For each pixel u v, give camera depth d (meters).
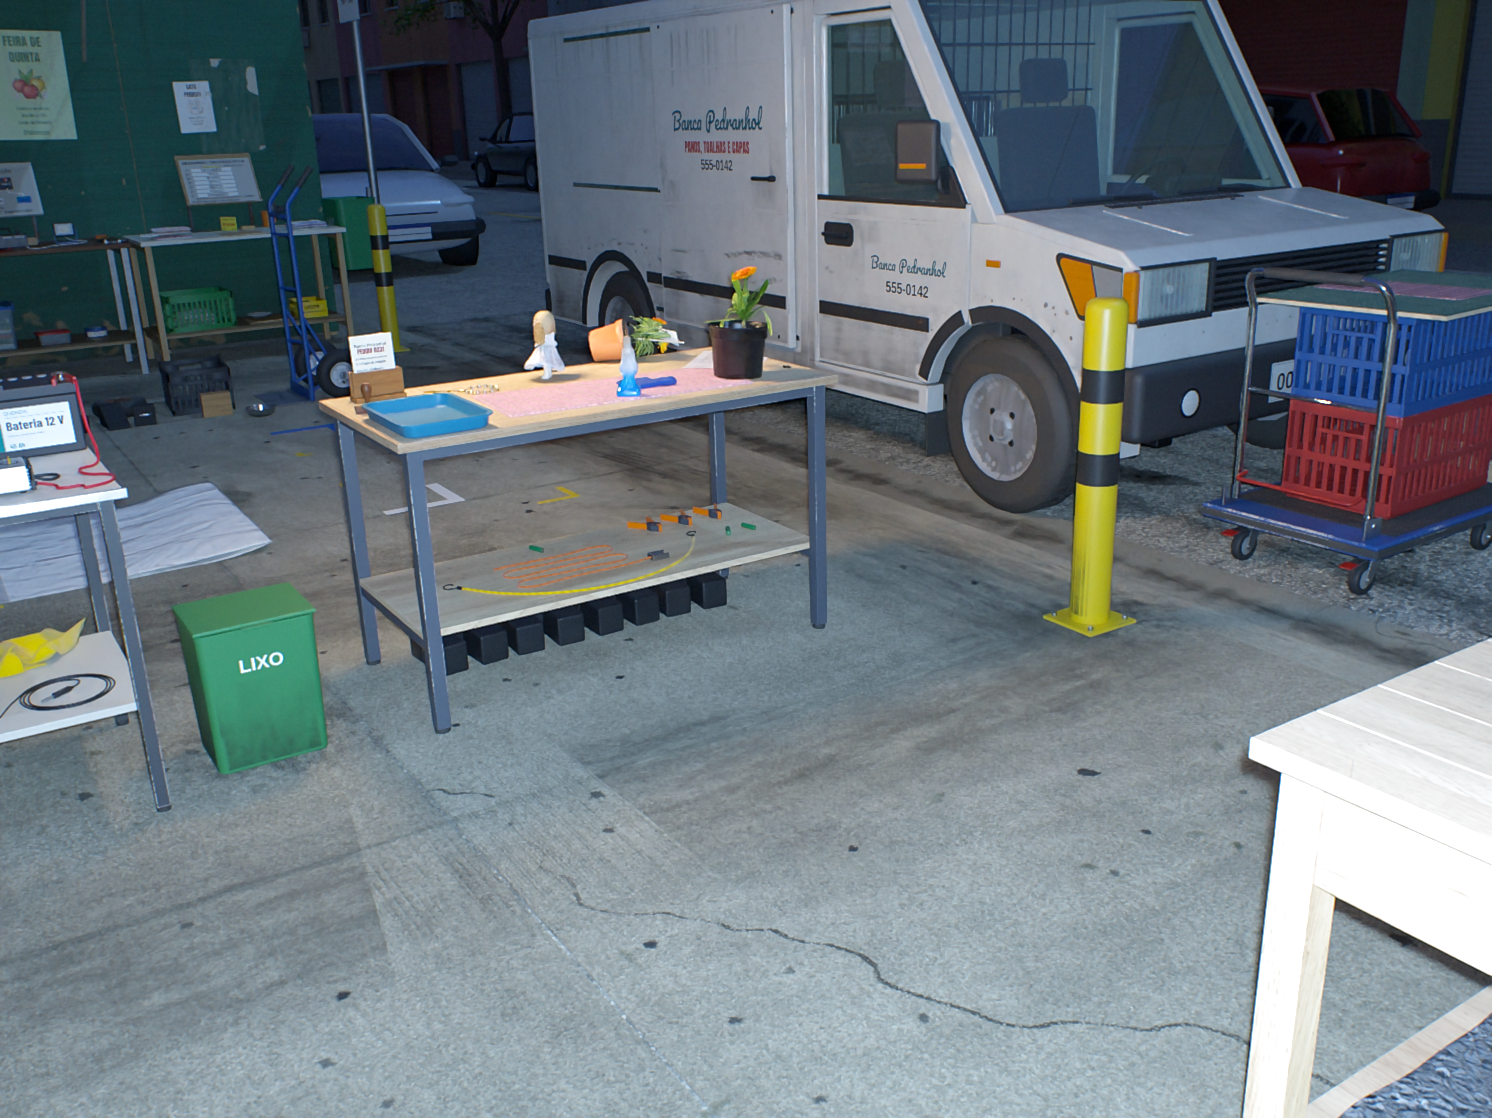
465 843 2.687
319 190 8.778
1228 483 5.009
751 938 2.351
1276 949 1.479
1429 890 1.309
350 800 2.871
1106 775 2.879
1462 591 3.866
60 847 2.718
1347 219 4.691
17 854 2.697
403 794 2.889
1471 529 4.405
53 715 2.734
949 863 2.564
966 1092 1.970
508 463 5.613
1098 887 2.471
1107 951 2.285
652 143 6.210
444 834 2.723
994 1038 2.082
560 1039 2.109
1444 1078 1.643
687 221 6.004
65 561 4.504
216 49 8.231
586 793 2.870
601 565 3.539
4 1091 2.032
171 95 8.160
